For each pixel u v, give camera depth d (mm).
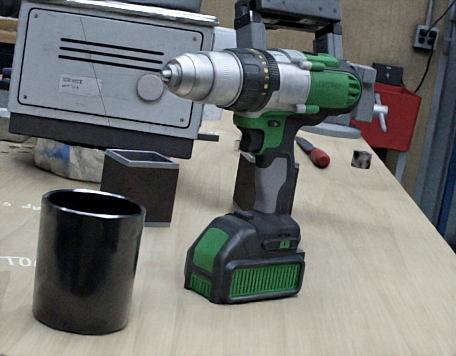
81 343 690
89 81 1195
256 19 877
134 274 729
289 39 4417
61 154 1239
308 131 2126
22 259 862
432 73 4427
